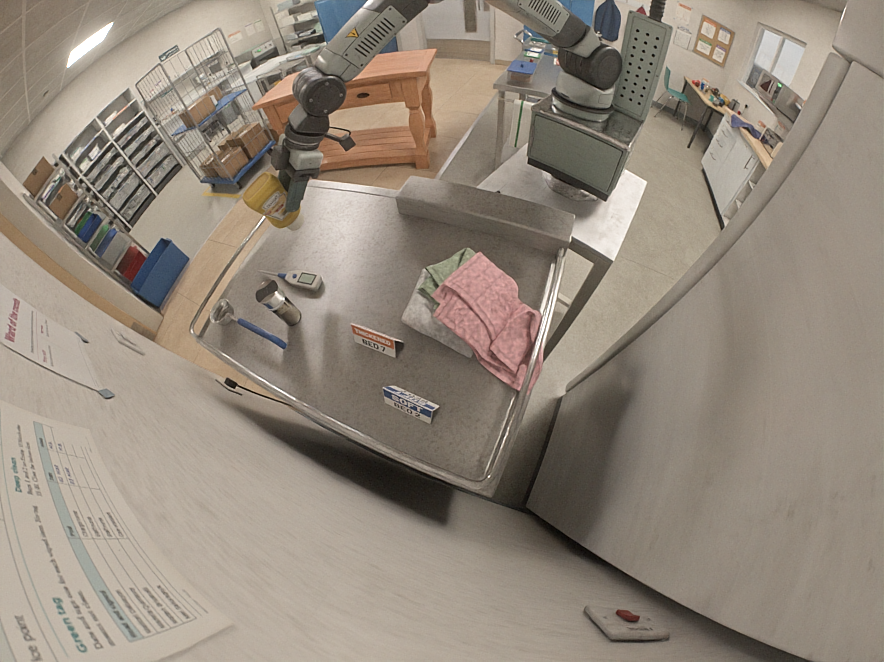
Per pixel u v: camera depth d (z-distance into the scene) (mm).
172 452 233
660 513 338
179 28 1905
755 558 117
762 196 243
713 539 197
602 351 1565
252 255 718
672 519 301
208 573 111
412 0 247
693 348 424
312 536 253
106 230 1750
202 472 243
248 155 2528
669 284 1687
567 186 707
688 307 475
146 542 94
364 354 568
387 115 2872
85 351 245
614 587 326
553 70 1434
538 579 337
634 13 297
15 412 56
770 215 227
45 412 92
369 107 3038
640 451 498
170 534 120
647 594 287
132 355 432
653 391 538
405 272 635
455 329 508
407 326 583
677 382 450
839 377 93
